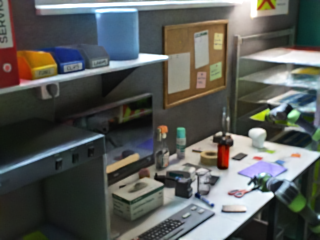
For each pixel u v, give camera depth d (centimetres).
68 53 154.5
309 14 361.5
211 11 258.0
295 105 280.1
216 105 283.9
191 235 167.1
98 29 172.5
